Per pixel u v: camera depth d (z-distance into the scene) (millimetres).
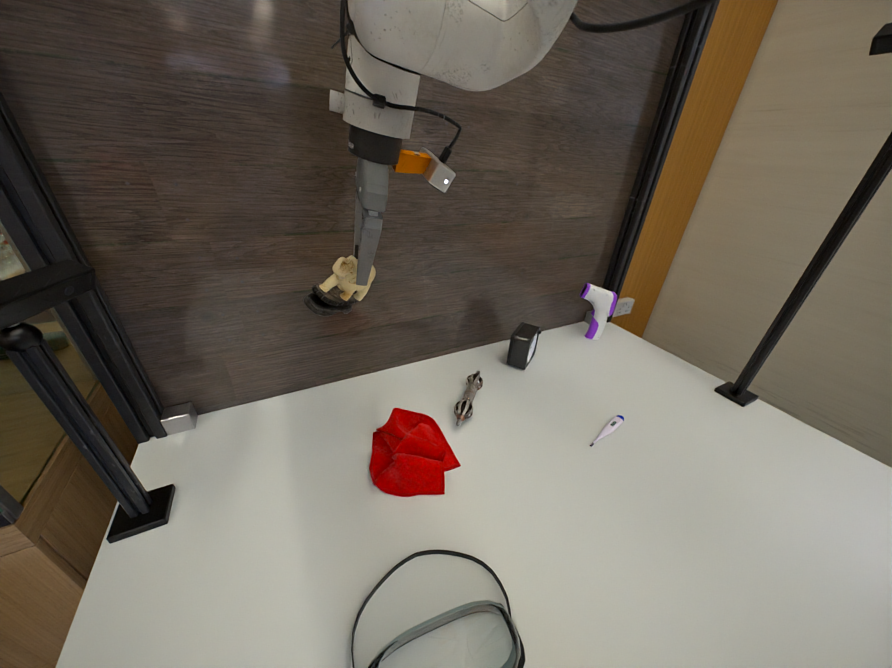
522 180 691
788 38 1336
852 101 1225
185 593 371
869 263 1262
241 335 576
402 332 732
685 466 559
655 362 841
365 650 337
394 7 230
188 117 421
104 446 374
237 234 504
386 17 233
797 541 456
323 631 348
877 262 1244
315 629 349
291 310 596
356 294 512
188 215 467
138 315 494
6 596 581
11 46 338
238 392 623
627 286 1802
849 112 1236
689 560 428
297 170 501
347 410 637
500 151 638
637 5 627
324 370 686
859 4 1171
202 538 423
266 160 478
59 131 378
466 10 248
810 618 379
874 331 1282
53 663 693
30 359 311
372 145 355
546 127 659
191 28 387
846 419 1395
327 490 489
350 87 328
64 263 344
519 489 506
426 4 235
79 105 376
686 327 1895
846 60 1219
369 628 352
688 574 413
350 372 718
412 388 704
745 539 455
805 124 1340
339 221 563
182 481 491
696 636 360
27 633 633
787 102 1372
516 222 735
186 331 534
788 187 1418
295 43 434
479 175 641
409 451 528
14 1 327
